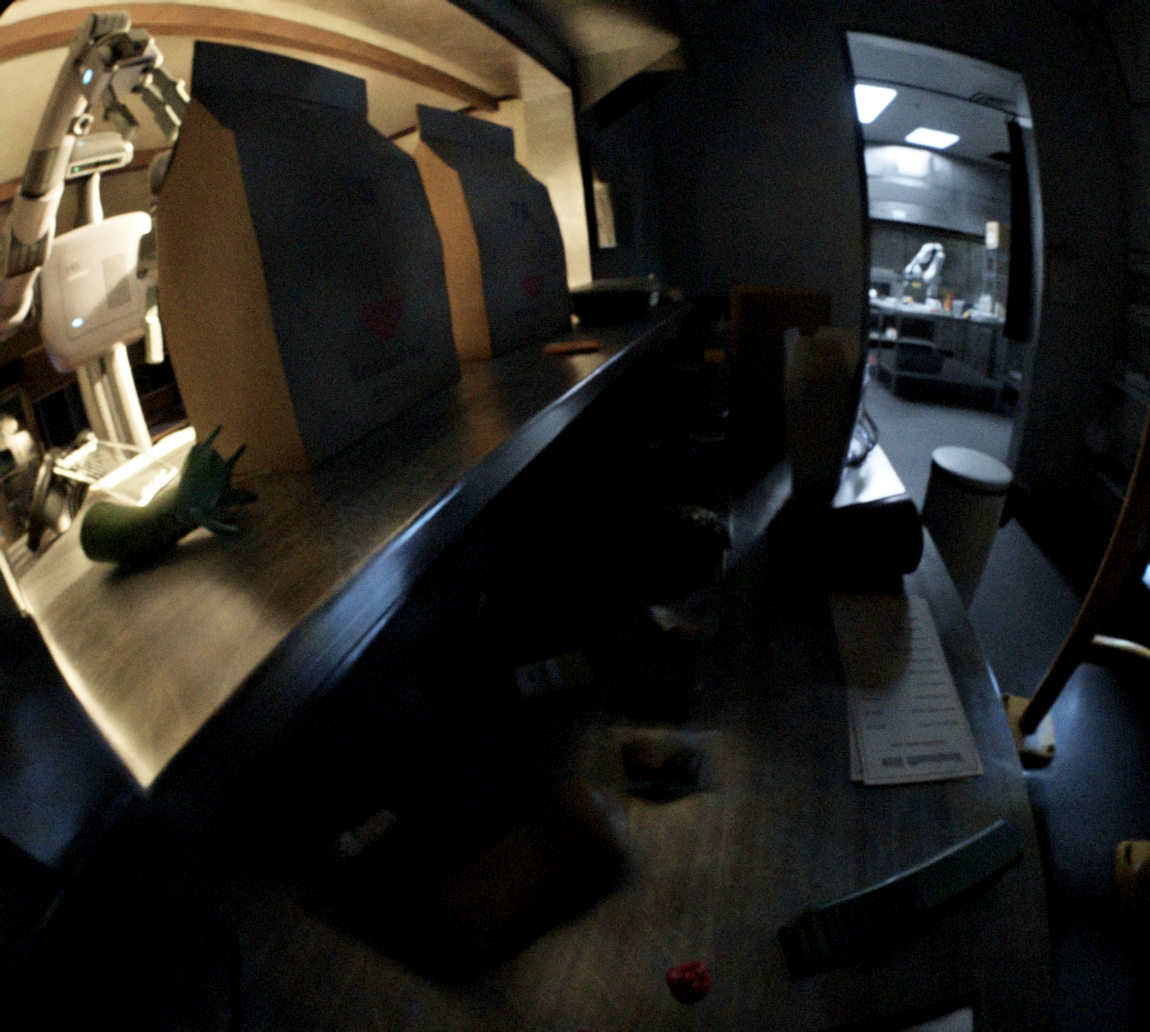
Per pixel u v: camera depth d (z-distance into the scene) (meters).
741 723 0.323
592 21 0.628
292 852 0.240
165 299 0.209
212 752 0.090
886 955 0.153
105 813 0.161
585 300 0.721
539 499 0.562
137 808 0.182
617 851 0.220
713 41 1.388
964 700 0.292
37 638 0.147
